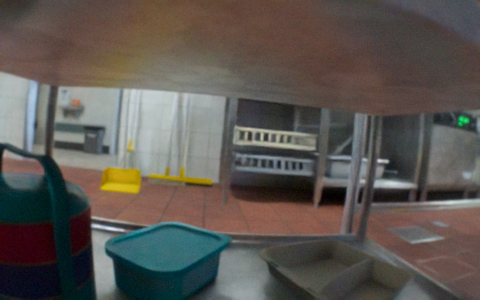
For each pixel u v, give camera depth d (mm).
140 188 1868
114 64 337
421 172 1859
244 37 214
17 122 2198
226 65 317
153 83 488
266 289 409
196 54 277
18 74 395
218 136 2383
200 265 387
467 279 657
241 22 182
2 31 175
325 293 349
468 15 129
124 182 1922
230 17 175
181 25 195
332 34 182
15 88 2177
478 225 1267
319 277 450
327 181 1757
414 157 1967
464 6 128
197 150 2373
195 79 424
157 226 472
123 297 334
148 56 293
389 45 179
